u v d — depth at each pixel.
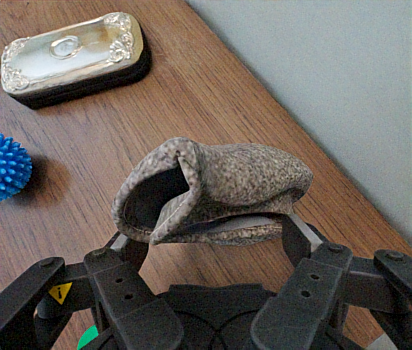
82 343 0.207
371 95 0.169
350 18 0.149
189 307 0.071
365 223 0.222
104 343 0.060
